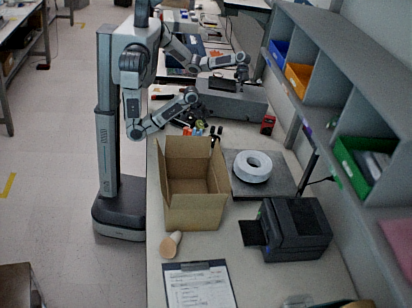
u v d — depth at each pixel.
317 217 1.201
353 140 0.884
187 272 1.129
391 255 0.644
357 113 0.843
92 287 1.936
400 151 0.637
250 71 2.444
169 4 3.412
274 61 1.318
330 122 0.990
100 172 2.020
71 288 1.904
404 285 0.588
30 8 2.946
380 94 0.734
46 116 3.153
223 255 1.210
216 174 1.321
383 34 1.078
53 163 2.685
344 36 1.052
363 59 0.905
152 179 1.454
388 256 0.641
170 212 1.182
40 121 3.080
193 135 1.410
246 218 1.364
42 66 3.831
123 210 2.107
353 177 0.790
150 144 1.632
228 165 1.528
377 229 0.697
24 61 3.955
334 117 1.019
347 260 1.255
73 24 4.989
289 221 1.168
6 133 2.872
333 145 0.905
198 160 1.419
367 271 1.125
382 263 0.633
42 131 2.972
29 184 2.468
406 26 0.962
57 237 2.161
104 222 2.104
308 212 1.326
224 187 1.220
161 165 1.255
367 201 0.729
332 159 0.871
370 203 0.735
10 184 2.431
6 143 2.772
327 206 1.436
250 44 2.593
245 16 2.737
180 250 1.200
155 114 1.548
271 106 2.138
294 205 1.288
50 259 2.024
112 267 2.068
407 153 0.644
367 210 0.740
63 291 1.878
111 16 5.574
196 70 1.931
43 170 2.606
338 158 0.861
